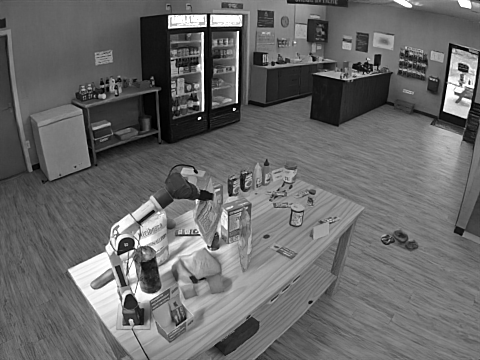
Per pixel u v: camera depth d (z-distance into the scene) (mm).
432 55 6474
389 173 4155
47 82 3832
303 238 1669
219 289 1322
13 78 3414
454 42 5917
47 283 2232
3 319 1797
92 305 1199
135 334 1079
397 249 2713
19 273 2275
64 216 3121
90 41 4091
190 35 4638
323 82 5793
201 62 4889
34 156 4033
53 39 3657
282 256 1542
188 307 1242
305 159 4513
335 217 1822
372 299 2192
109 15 4139
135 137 4573
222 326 1157
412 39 6711
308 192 2082
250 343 1658
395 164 4429
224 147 4854
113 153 4632
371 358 1706
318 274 2174
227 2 5633
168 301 1093
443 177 4060
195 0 5133
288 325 1774
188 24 4325
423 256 2587
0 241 2619
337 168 4269
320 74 5854
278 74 6728
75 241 2766
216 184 1766
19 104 3617
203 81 4974
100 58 4316
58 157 3756
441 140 5538
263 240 1657
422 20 6310
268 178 2162
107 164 4289
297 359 1766
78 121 3819
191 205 3416
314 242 1637
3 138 3638
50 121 3517
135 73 4864
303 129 5674
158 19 4166
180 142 5023
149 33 4422
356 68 6959
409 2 5334
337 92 5655
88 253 2632
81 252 2635
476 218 3074
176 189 1015
